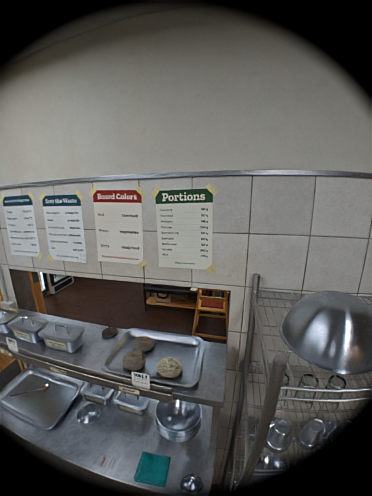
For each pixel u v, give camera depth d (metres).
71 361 0.756
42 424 0.852
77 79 0.761
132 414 0.948
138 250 0.870
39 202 0.939
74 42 0.722
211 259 0.802
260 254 0.754
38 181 0.920
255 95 0.636
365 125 0.569
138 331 0.906
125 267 0.908
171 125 0.725
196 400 0.615
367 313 0.410
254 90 0.632
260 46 0.589
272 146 0.663
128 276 0.915
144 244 0.858
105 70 0.727
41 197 0.926
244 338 0.852
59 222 0.935
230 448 1.001
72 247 0.950
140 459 0.739
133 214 0.836
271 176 0.682
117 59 0.707
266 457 0.688
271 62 0.595
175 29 0.633
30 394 1.011
